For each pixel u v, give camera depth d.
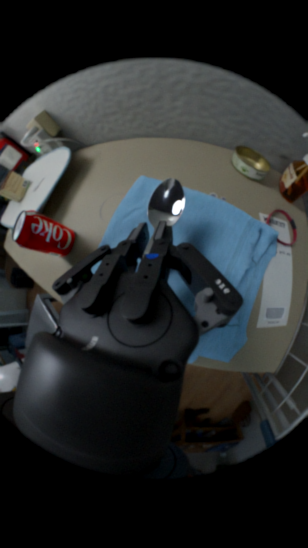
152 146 0.221
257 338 0.151
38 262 0.248
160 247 0.091
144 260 0.076
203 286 0.068
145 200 0.191
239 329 0.159
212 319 0.057
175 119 0.161
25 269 0.262
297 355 0.492
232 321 0.160
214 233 0.172
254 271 0.164
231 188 0.181
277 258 0.156
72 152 0.290
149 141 0.226
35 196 0.219
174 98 0.098
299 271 0.143
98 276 0.072
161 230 0.111
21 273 1.120
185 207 0.183
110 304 0.064
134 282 0.065
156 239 0.100
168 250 0.094
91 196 0.231
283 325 0.140
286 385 0.394
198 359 0.167
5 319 0.834
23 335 0.913
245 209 0.174
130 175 0.219
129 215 0.192
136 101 0.115
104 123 0.186
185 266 0.092
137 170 0.218
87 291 0.061
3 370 0.088
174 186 0.129
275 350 0.138
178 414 0.809
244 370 0.147
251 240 0.160
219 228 0.171
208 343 0.162
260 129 0.091
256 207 0.170
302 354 0.437
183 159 0.203
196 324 0.053
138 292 0.057
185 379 0.868
